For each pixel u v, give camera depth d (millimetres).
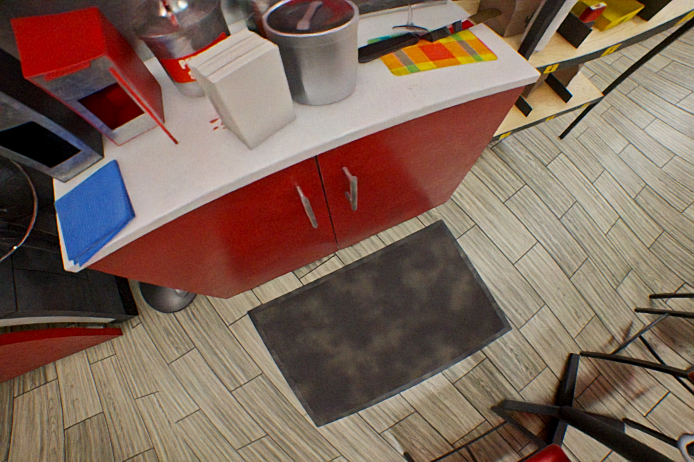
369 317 1255
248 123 418
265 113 426
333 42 362
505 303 1257
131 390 1154
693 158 1464
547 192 1408
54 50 325
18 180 682
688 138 1509
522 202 1394
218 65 324
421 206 1171
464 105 567
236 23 589
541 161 1461
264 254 889
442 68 523
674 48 1742
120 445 1077
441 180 972
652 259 1281
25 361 980
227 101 355
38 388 1156
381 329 1239
